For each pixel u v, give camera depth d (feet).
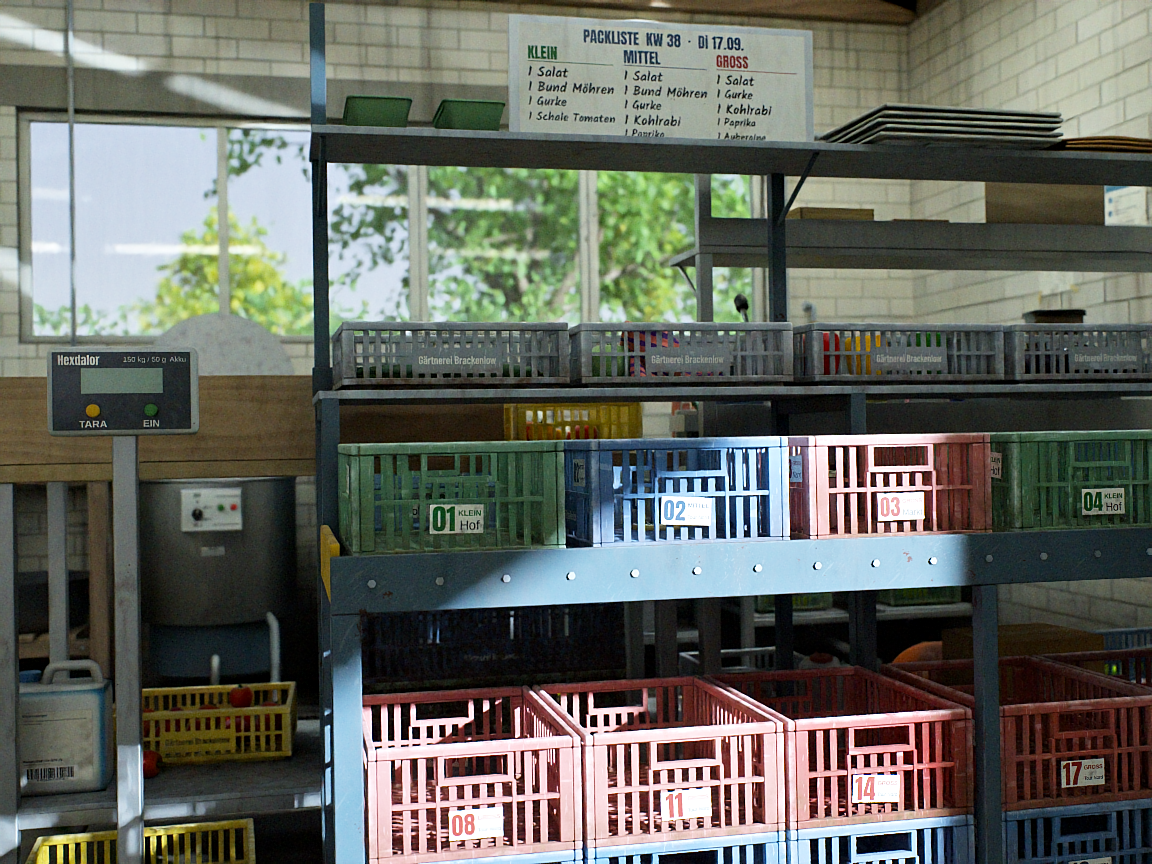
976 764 6.505
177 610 14.412
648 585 6.064
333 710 5.738
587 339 7.644
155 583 14.525
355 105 7.807
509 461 6.021
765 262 9.846
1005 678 7.945
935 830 6.808
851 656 7.910
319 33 8.407
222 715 9.320
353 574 5.765
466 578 5.876
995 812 6.439
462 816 5.918
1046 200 9.931
